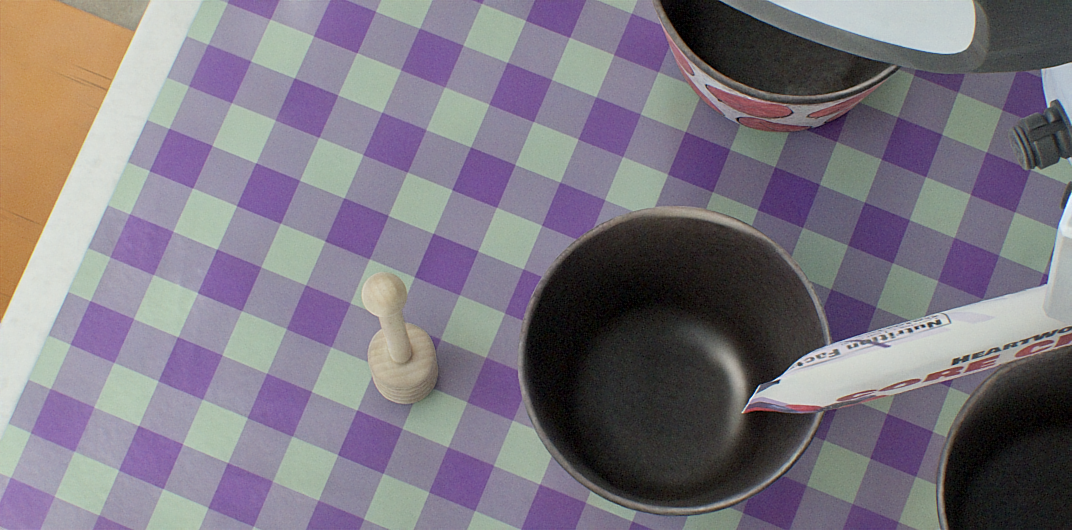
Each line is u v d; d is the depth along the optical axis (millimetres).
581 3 874
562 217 856
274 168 860
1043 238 855
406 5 873
